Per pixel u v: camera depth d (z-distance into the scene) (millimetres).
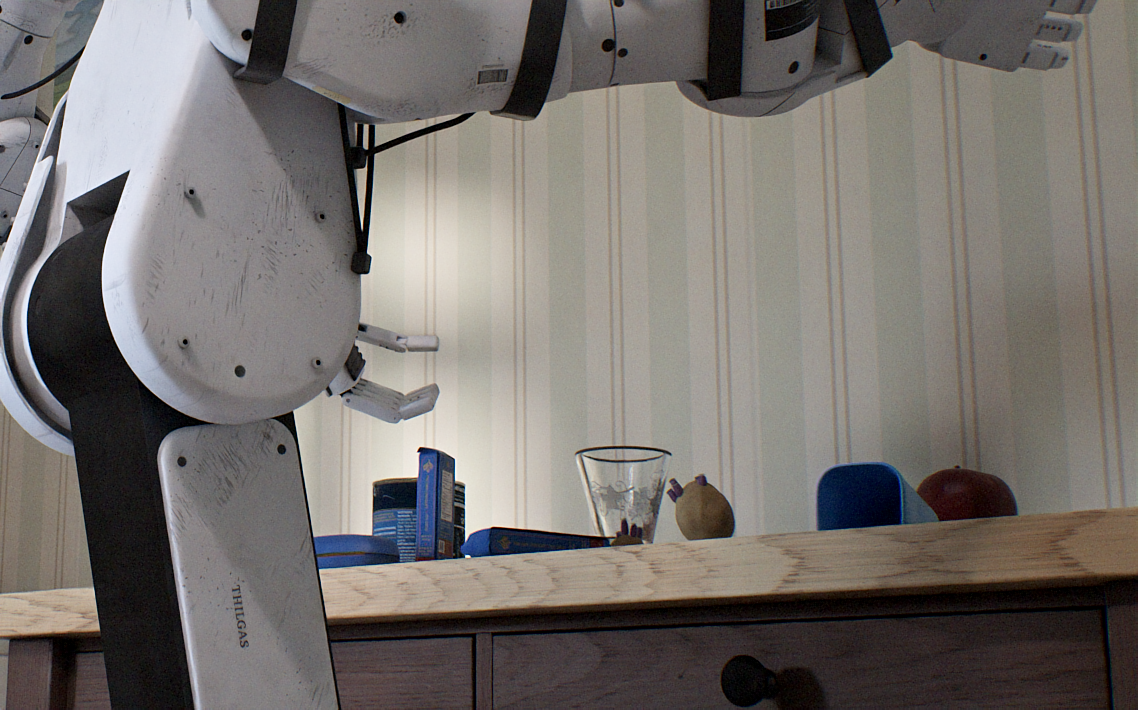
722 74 1277
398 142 1308
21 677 2047
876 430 2127
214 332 1249
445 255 2586
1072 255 2015
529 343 2466
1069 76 2051
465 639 1692
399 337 2121
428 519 1858
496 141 2562
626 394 2354
